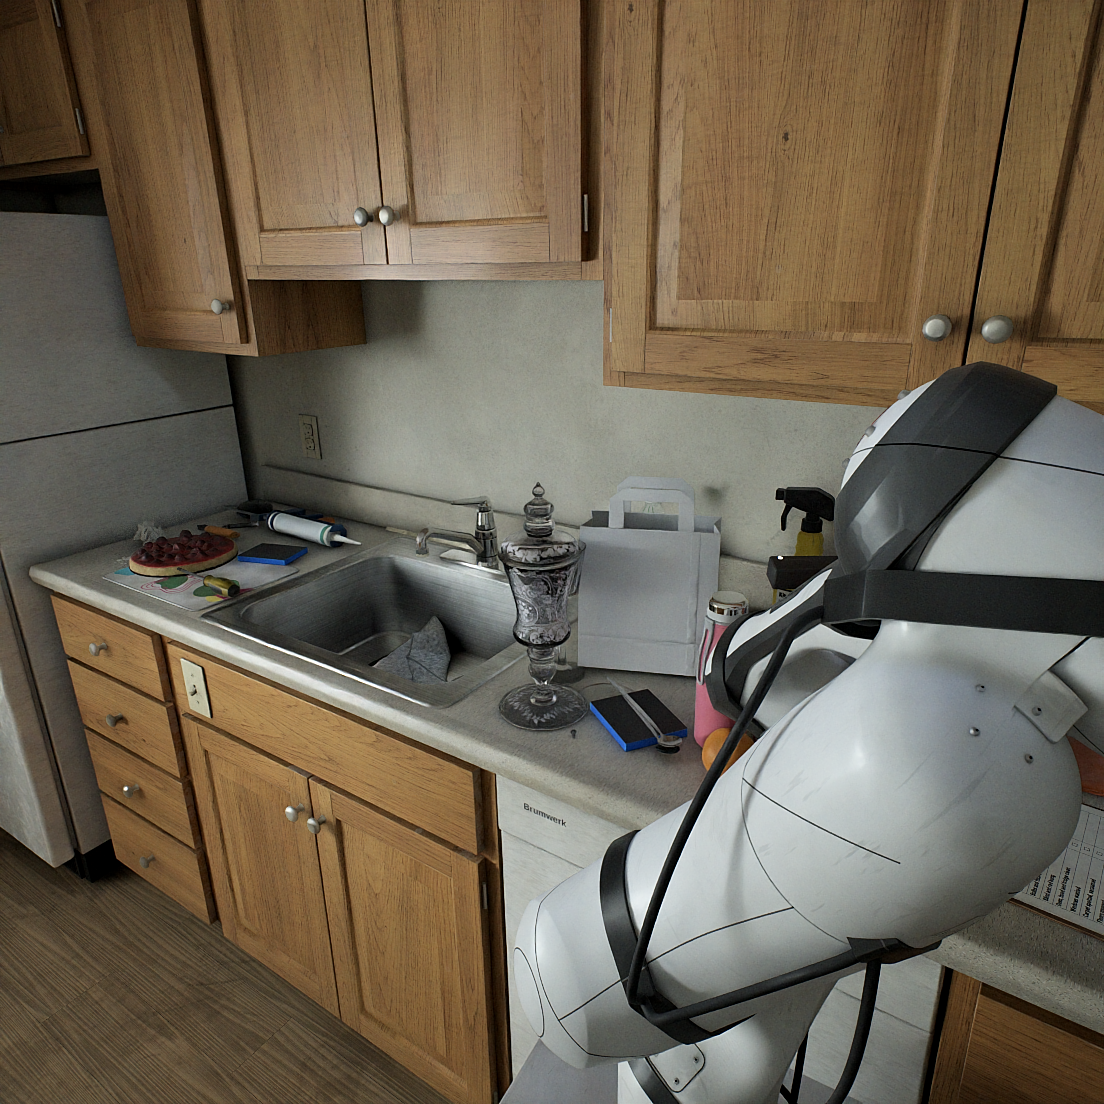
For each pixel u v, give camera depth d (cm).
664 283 110.3
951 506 30.2
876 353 97.1
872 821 29.5
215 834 171.4
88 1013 178.2
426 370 182.5
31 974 188.4
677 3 98.8
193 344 178.8
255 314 164.8
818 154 94.5
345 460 207.7
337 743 134.6
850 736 30.4
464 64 117.5
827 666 66.9
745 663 65.2
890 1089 93.0
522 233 120.2
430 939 136.0
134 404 197.8
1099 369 85.3
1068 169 82.4
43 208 246.0
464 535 166.0
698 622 125.3
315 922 157.4
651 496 121.4
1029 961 76.8
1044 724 29.2
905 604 30.7
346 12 126.5
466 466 184.3
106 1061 167.6
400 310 181.6
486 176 120.9
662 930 42.5
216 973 186.9
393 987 147.7
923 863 28.8
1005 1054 81.5
